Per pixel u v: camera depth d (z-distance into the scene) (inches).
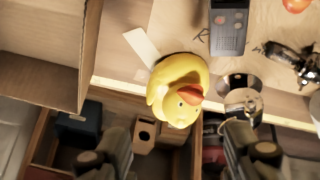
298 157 97.36
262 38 10.34
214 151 67.65
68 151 77.92
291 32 9.84
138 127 65.81
